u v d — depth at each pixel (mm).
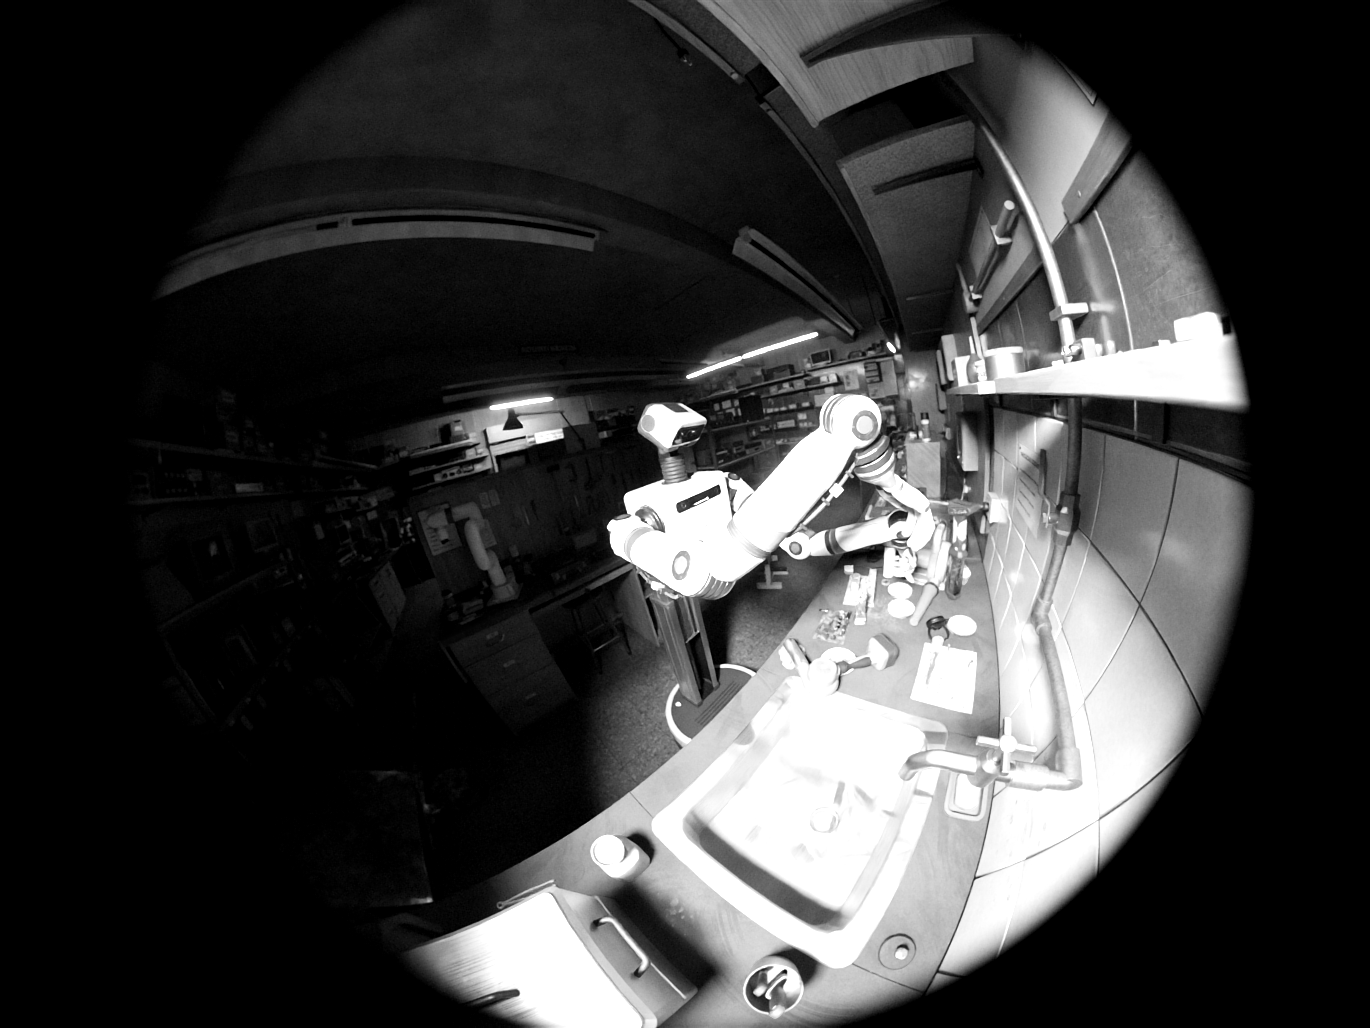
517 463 1779
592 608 2120
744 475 3530
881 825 246
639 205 1183
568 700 1424
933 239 463
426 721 1115
